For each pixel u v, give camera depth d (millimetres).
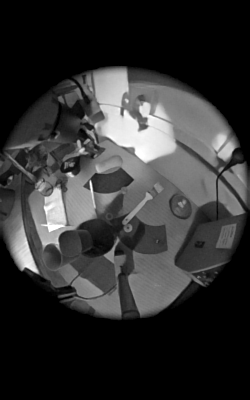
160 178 395
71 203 338
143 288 201
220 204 232
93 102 89
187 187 336
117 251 245
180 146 248
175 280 205
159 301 168
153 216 319
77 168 361
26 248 223
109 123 413
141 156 437
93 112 92
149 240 279
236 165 109
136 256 257
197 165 240
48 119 66
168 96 150
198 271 127
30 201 336
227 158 122
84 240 96
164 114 205
